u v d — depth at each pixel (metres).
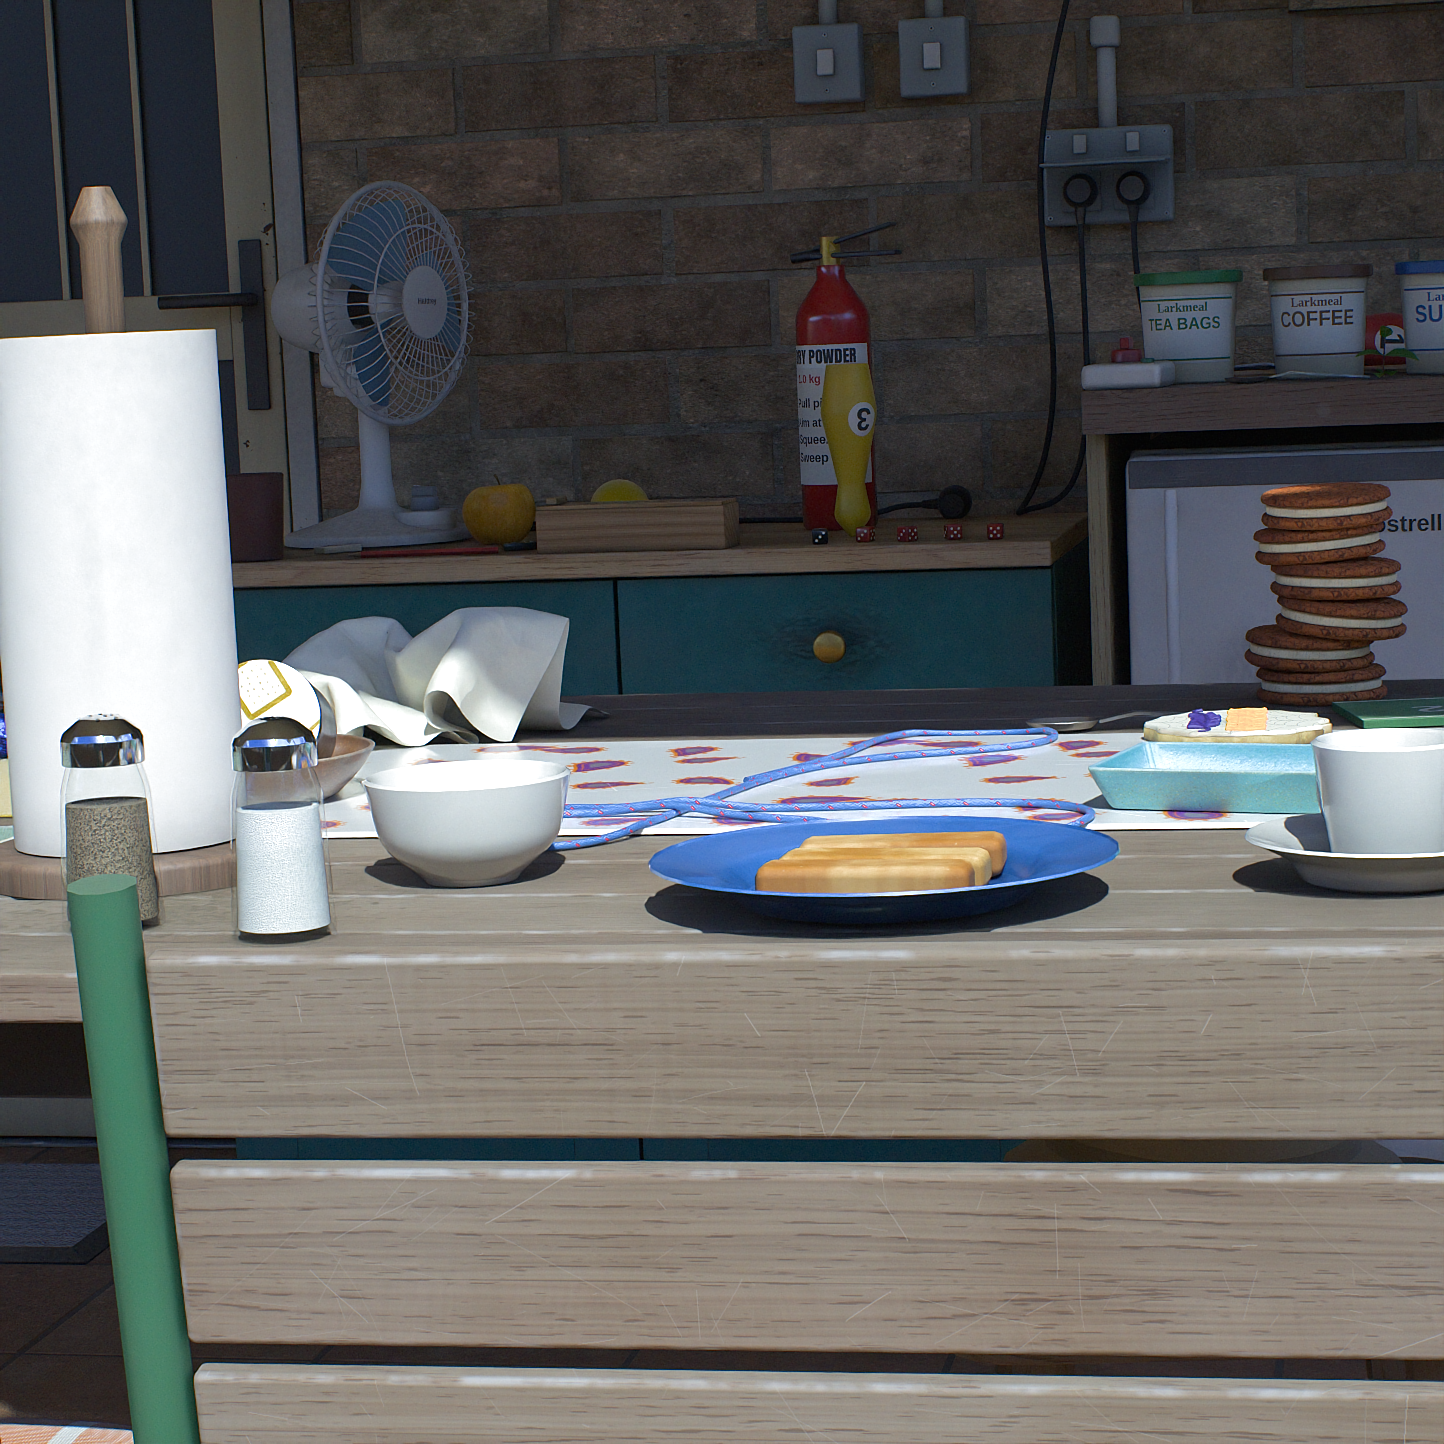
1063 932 1.230
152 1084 1.012
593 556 3.315
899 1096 0.970
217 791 1.432
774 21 3.677
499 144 3.759
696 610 3.316
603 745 1.815
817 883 1.269
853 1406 0.999
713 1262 0.994
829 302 3.487
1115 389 3.031
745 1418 1.006
